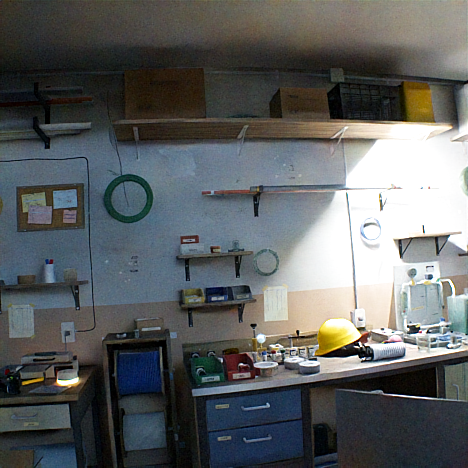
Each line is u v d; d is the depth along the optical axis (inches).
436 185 107.05
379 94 98.15
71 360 84.86
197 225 99.28
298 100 94.23
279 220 102.85
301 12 81.11
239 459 71.28
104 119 97.42
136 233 96.68
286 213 103.30
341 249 105.07
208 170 100.79
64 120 95.75
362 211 106.93
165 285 96.88
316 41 93.24
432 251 109.74
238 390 71.15
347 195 105.89
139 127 89.20
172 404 83.53
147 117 87.59
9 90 85.48
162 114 88.01
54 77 96.07
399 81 111.87
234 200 101.30
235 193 96.62
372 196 107.79
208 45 92.70
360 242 106.14
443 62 104.71
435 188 106.87
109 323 93.98
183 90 88.94
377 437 29.68
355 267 104.65
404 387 90.86
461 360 80.55
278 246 102.28
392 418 29.04
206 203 100.07
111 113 97.82
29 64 92.67
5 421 66.84
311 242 103.83
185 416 95.16
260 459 71.91
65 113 95.91
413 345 89.19
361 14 82.19
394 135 106.20
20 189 92.46
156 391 85.88
